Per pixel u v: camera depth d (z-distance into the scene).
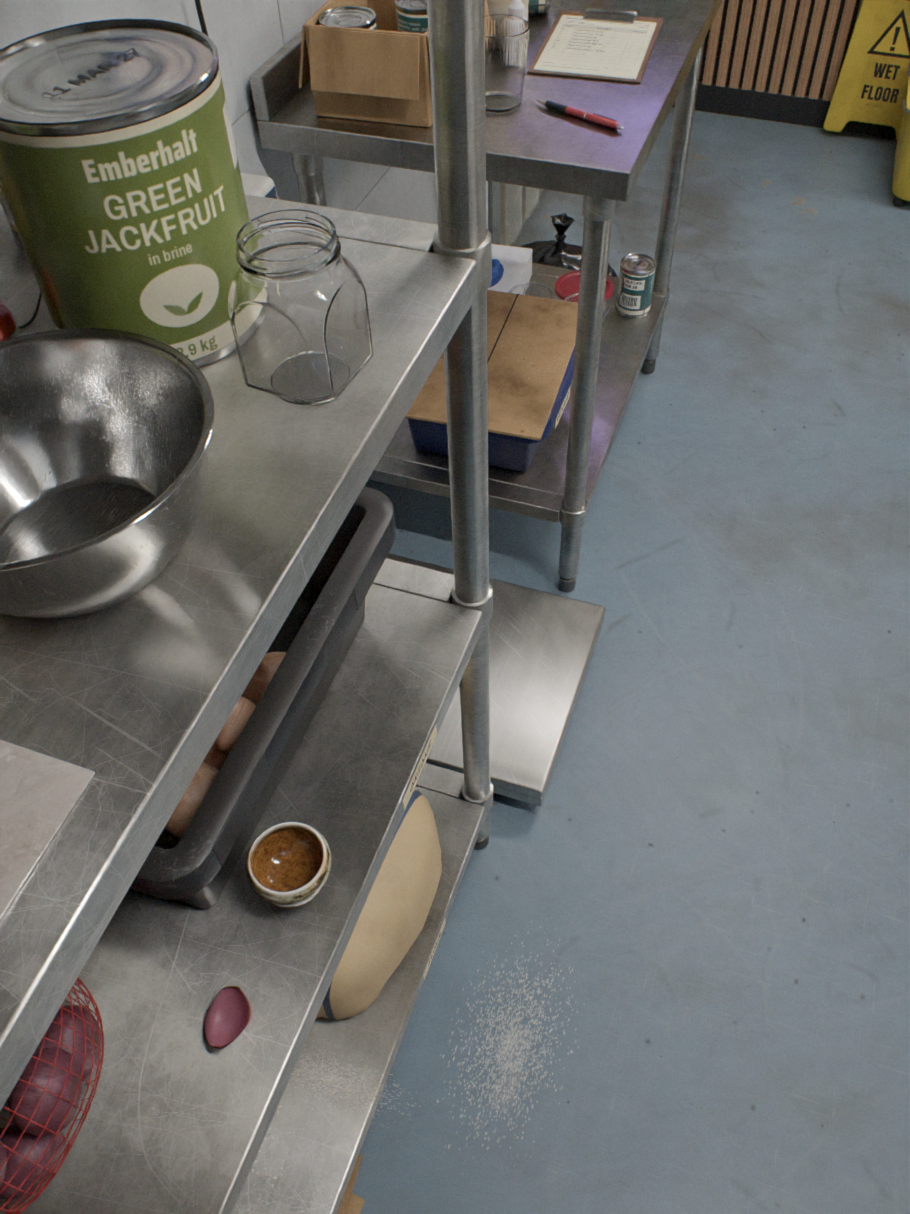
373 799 0.954
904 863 1.551
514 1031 1.408
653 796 1.638
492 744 1.612
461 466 0.942
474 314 0.813
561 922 1.508
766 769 1.664
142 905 0.891
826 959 1.460
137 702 0.510
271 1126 1.182
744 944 1.478
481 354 0.848
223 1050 0.810
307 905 0.888
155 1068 0.802
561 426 1.893
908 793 1.628
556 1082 1.363
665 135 3.091
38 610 0.502
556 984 1.449
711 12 1.575
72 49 0.618
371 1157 1.309
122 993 0.842
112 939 0.872
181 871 0.740
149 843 0.487
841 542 1.984
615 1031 1.404
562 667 1.705
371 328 0.709
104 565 0.489
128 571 0.504
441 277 0.748
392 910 1.228
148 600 0.554
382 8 1.442
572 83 1.389
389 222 0.801
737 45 3.009
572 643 1.737
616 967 1.462
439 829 1.425
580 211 2.809
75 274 0.620
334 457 0.624
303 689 0.853
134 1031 0.821
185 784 0.509
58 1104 0.684
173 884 0.740
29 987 0.419
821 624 1.855
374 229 0.795
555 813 1.624
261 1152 1.164
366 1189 1.285
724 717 1.732
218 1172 0.753
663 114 1.360
